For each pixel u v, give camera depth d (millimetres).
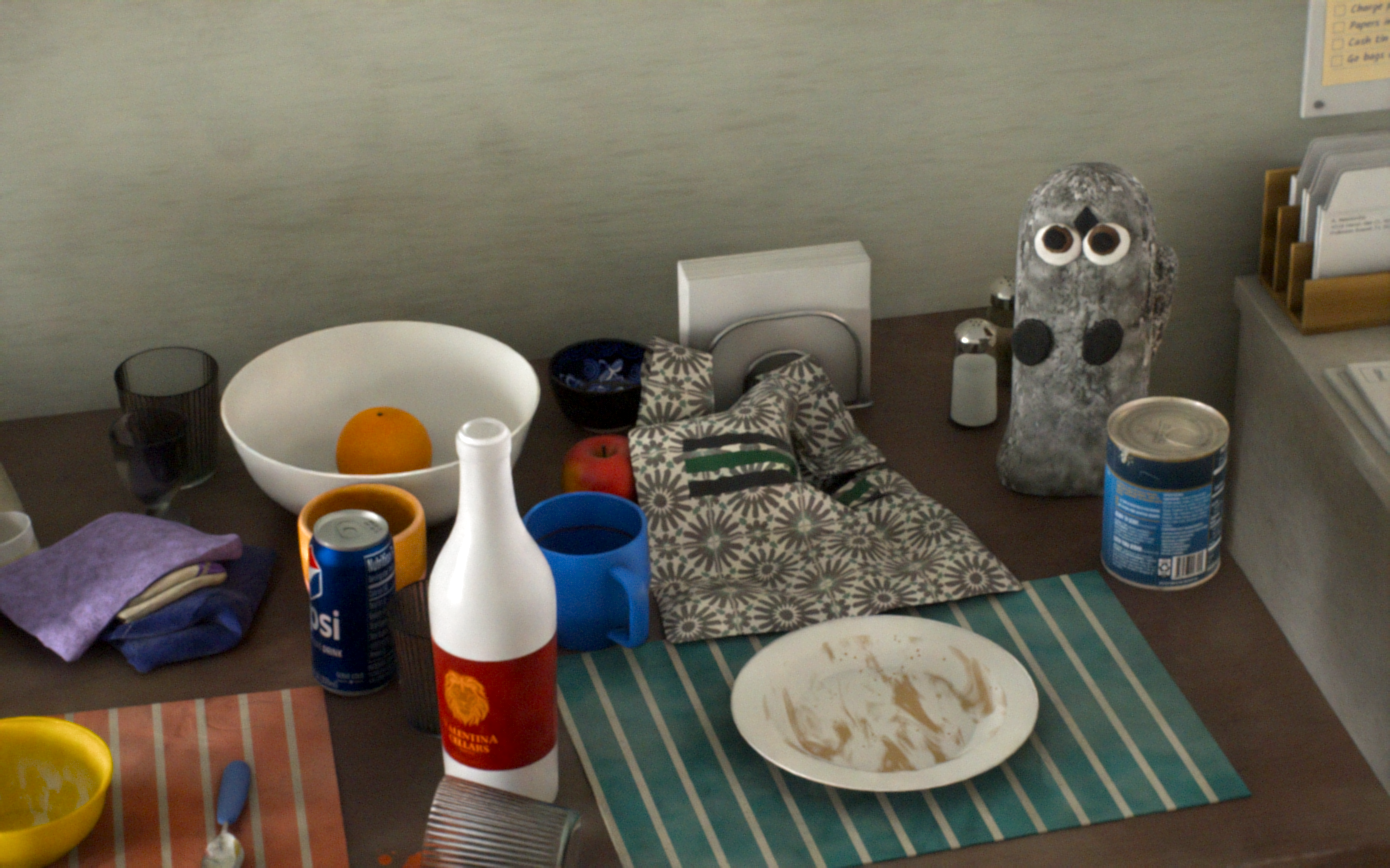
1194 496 2467
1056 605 2485
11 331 2741
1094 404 2581
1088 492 2617
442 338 2687
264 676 2431
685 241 2825
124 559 2474
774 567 2519
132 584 2447
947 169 2841
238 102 2683
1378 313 2836
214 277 2754
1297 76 2865
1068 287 2531
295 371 2673
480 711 2222
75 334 2754
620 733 2358
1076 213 2503
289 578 2542
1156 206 2900
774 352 2702
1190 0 2809
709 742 2347
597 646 2444
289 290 2773
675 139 2777
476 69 2710
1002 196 2865
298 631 2480
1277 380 2863
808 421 2678
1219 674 2410
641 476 2548
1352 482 2720
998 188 2860
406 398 2700
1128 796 2284
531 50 2712
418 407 2697
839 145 2810
